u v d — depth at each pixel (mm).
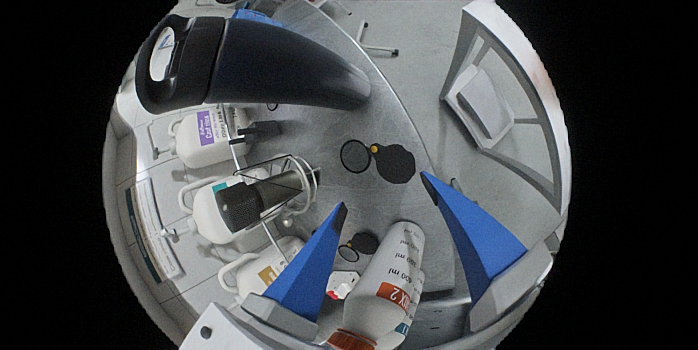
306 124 277
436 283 207
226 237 261
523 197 436
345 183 267
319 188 307
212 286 243
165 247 168
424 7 426
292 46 73
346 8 748
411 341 545
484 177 674
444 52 566
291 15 204
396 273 128
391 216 233
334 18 853
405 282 118
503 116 357
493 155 418
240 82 65
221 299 239
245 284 243
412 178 198
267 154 386
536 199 315
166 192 232
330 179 283
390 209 231
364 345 62
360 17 746
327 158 273
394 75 843
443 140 805
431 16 451
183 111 314
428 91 756
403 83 832
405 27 623
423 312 703
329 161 272
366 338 69
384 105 189
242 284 241
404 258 147
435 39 552
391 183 218
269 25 56
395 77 845
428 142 871
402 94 865
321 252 78
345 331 81
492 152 440
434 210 189
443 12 362
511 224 528
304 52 83
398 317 85
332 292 286
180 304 109
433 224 194
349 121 227
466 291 162
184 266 202
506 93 378
